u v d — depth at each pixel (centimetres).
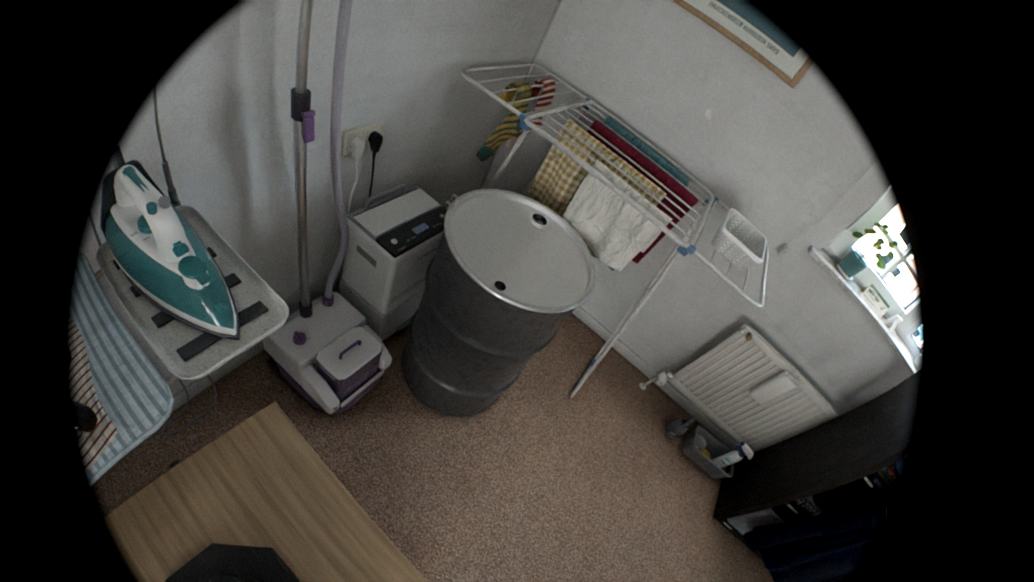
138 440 38.0
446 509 130.4
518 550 131.7
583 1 122.8
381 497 124.7
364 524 56.8
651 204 104.4
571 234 118.5
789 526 135.8
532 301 96.7
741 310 156.1
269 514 52.5
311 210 108.5
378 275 120.8
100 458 34.4
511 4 108.4
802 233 126.2
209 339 48.4
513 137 141.1
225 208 82.9
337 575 51.7
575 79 141.9
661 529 157.3
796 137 110.8
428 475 134.4
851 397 144.9
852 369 139.1
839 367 142.3
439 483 134.3
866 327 127.6
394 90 100.1
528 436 157.9
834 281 127.5
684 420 187.9
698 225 109.7
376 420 138.0
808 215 121.7
